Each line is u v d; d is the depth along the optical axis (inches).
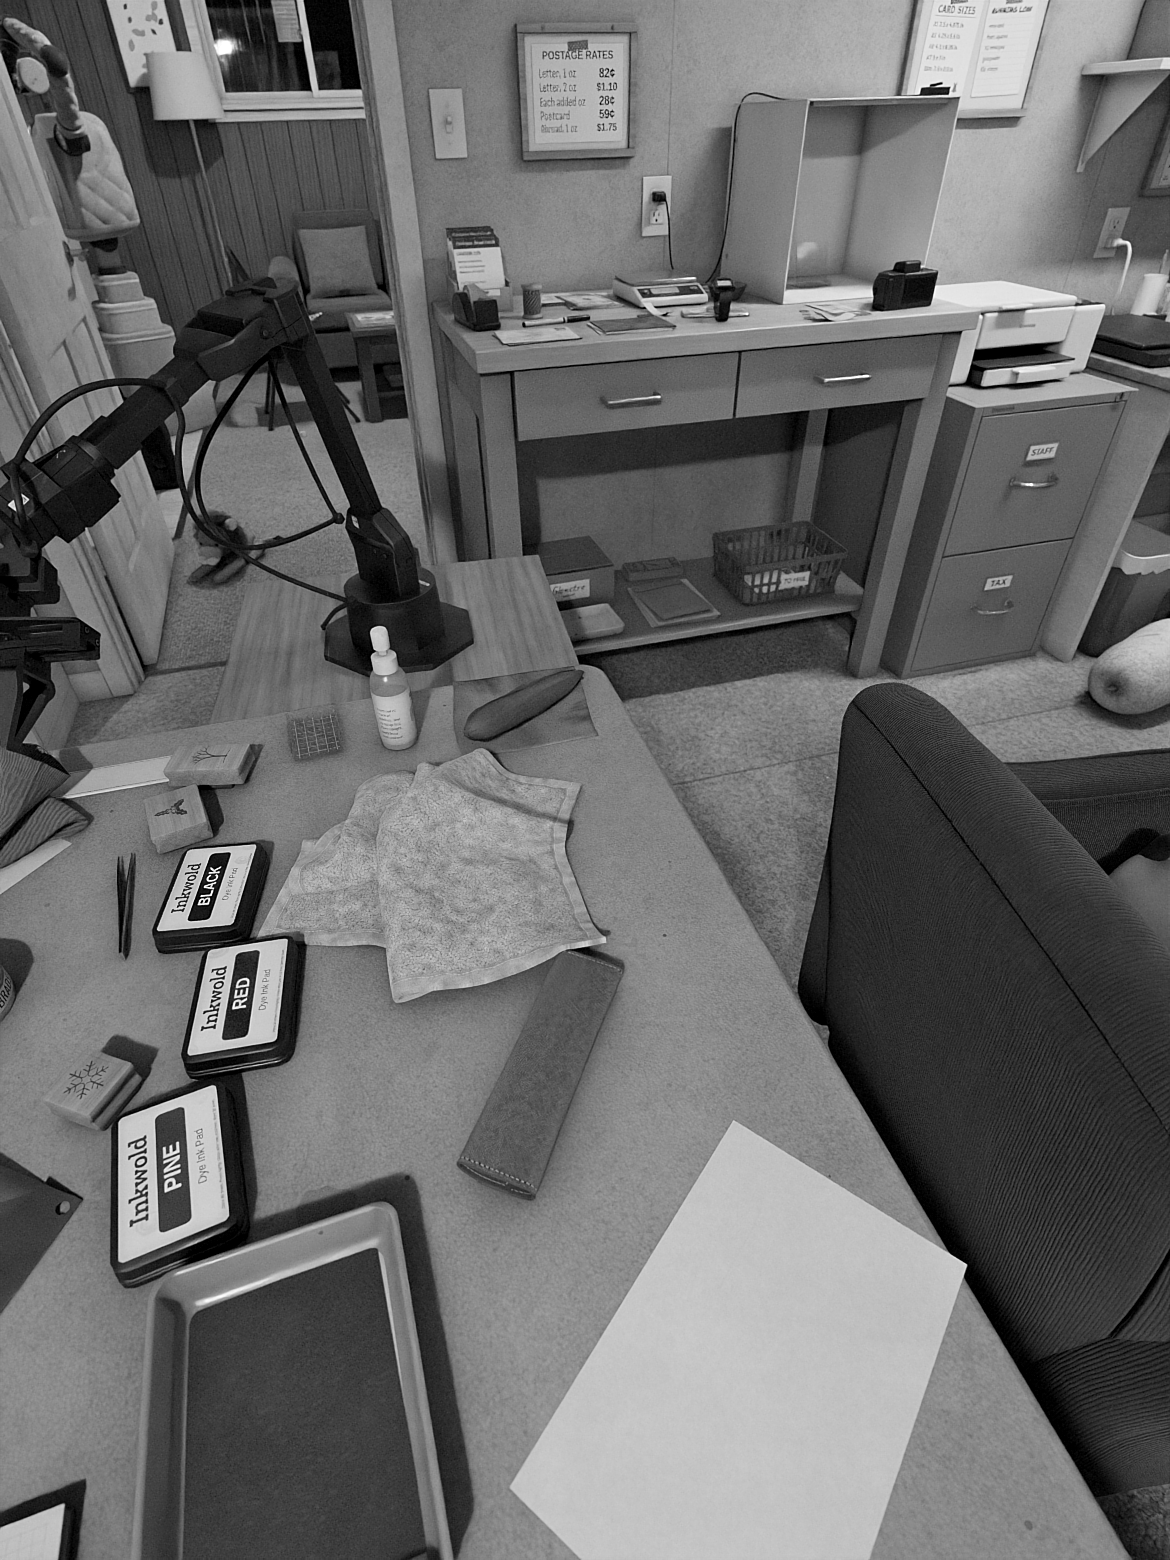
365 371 163.87
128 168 187.87
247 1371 15.73
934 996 28.45
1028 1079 23.59
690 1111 19.86
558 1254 17.41
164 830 26.80
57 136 135.65
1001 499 77.52
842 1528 13.94
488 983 22.95
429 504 86.26
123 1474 14.71
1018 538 80.98
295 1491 14.33
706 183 75.12
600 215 74.39
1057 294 75.13
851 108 73.45
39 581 28.50
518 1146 18.45
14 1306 16.86
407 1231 17.84
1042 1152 23.77
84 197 141.66
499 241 73.51
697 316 65.73
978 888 24.63
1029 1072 23.45
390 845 25.09
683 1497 14.29
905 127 69.79
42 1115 20.14
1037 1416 15.08
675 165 73.60
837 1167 18.73
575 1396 15.46
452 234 69.91
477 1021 21.98
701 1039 21.41
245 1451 14.78
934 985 28.27
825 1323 16.31
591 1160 18.98
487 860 25.76
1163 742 78.96
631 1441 14.91
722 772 76.80
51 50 122.43
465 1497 14.36
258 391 192.89
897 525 78.14
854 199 77.92
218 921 23.90
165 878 26.46
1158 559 83.32
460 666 42.59
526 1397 15.47
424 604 42.38
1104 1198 21.54
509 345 58.86
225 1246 17.49
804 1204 18.10
